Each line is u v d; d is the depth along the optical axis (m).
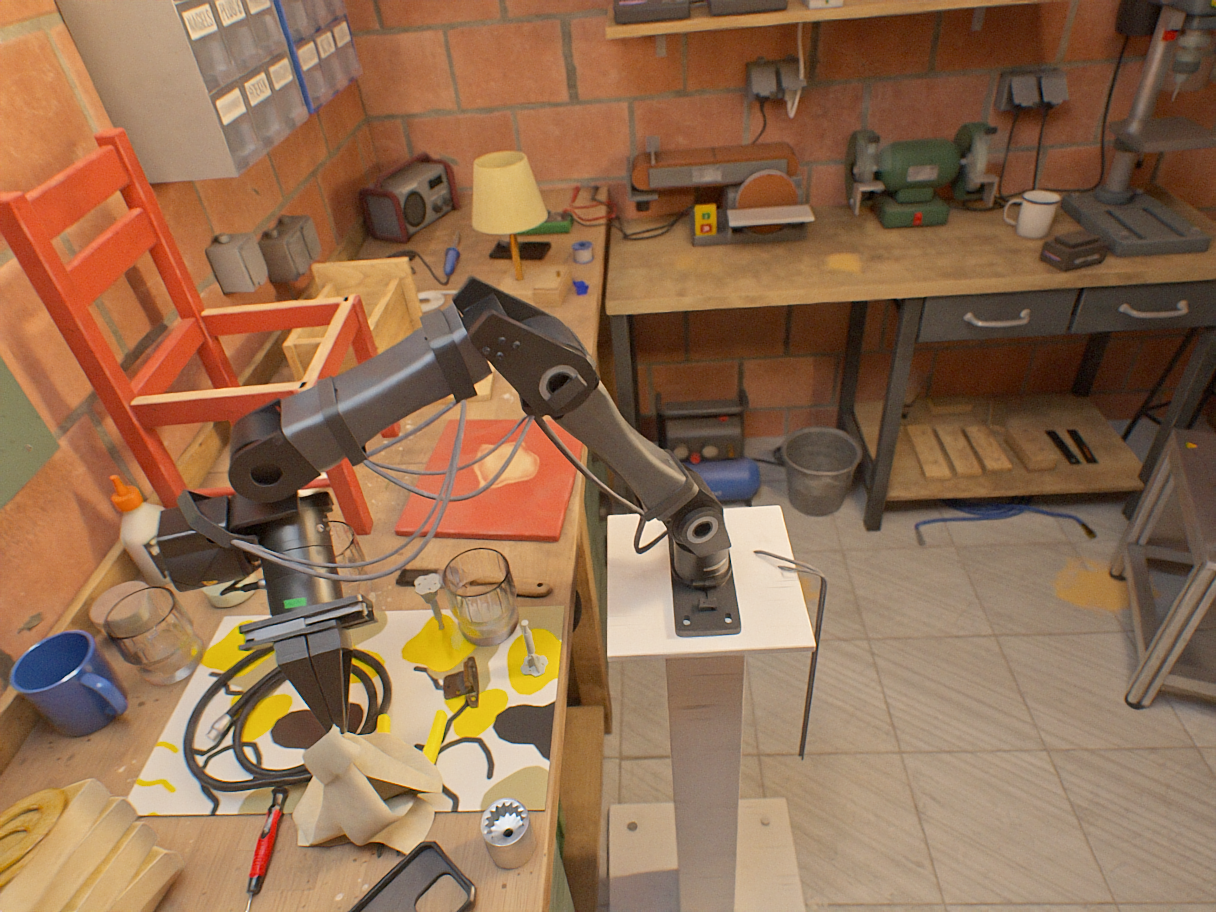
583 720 1.712
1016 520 2.245
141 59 1.018
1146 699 1.722
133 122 1.069
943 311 1.803
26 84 0.930
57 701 0.818
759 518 1.007
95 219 1.035
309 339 1.271
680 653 0.853
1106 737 1.707
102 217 1.049
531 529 1.046
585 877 1.451
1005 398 2.481
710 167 1.901
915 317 1.821
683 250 1.986
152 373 1.001
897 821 1.601
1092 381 2.415
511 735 0.816
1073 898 1.463
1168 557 1.944
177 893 0.719
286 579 0.664
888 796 1.643
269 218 1.505
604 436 0.730
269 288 1.490
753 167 1.899
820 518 2.317
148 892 0.685
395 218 1.876
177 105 1.053
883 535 2.241
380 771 0.707
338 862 0.729
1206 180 2.074
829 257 1.879
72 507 0.972
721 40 1.898
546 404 0.672
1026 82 1.875
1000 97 1.926
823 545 2.229
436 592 0.907
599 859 1.590
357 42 1.923
